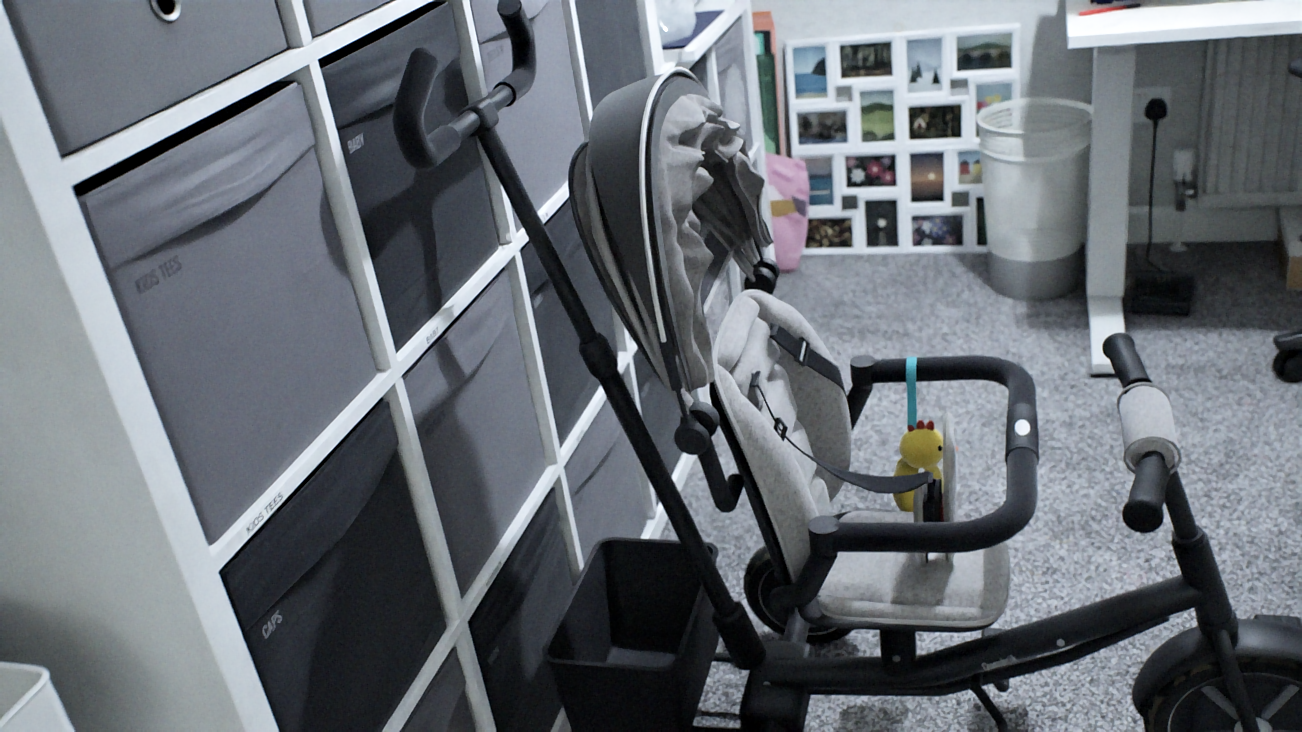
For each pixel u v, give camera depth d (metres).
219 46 1.023
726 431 1.326
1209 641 1.434
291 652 1.138
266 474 1.098
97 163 0.885
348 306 1.228
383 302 1.297
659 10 2.284
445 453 1.438
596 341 1.462
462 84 1.464
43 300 0.871
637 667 1.539
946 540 1.235
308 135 1.150
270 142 1.082
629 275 1.211
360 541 1.249
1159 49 2.830
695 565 1.588
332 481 1.190
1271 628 1.423
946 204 3.110
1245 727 1.430
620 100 1.272
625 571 1.815
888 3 2.957
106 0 0.900
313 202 1.166
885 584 1.475
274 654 1.113
